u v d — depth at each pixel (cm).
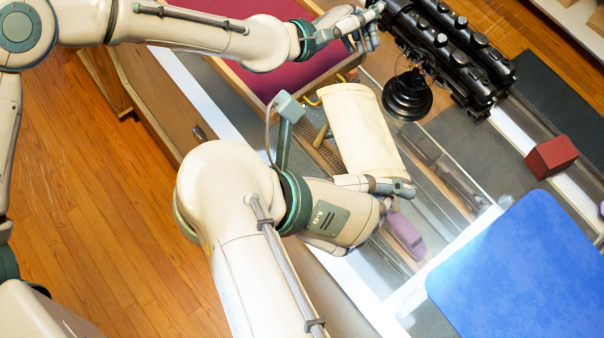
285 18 104.7
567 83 218.9
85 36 55.9
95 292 174.9
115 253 181.4
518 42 228.7
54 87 212.8
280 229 47.5
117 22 57.0
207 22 64.2
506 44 227.8
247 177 41.6
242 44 68.4
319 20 78.7
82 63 218.5
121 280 177.2
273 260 34.8
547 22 235.3
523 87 216.8
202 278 178.4
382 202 54.4
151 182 194.0
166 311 172.9
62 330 46.9
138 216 187.9
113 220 186.9
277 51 71.5
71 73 216.1
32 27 50.2
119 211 188.6
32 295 48.1
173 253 182.1
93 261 180.1
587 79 220.8
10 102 51.8
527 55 224.6
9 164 53.9
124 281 177.1
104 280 176.9
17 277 56.4
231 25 66.1
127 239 183.9
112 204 189.7
